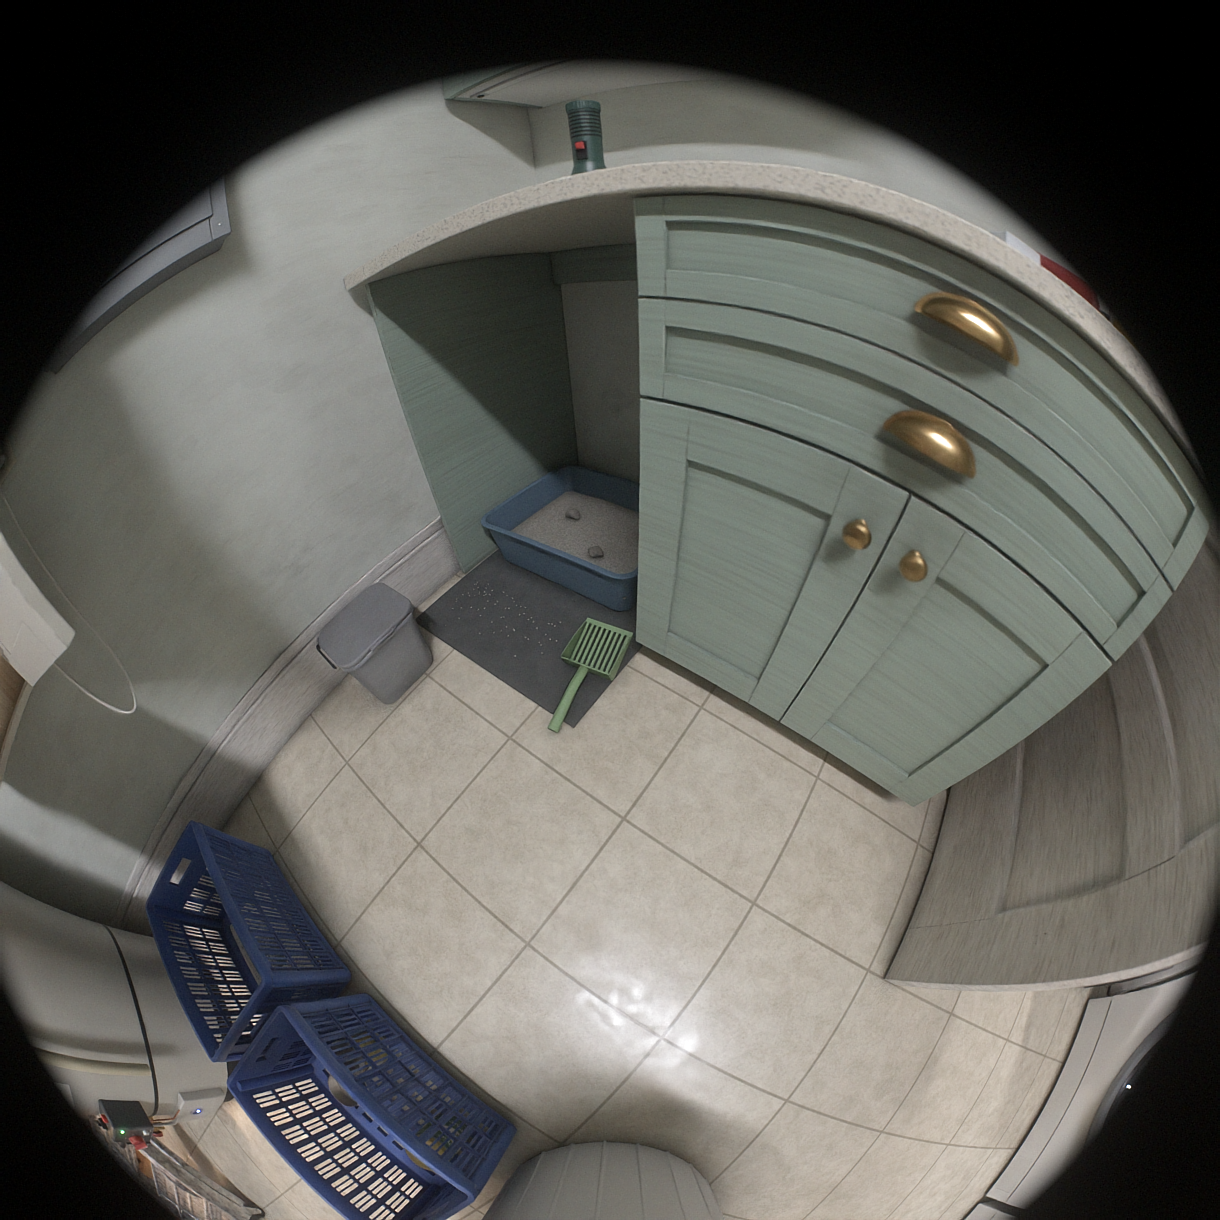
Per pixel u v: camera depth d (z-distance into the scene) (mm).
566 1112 470
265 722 790
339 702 925
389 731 871
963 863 504
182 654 529
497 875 703
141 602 395
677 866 693
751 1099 454
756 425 343
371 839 743
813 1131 388
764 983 570
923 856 638
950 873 529
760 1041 514
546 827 745
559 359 870
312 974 485
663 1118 454
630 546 1035
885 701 505
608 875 694
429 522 956
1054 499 153
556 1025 561
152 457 276
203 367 253
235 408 371
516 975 609
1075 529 149
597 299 677
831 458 312
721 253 188
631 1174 324
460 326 592
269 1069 350
